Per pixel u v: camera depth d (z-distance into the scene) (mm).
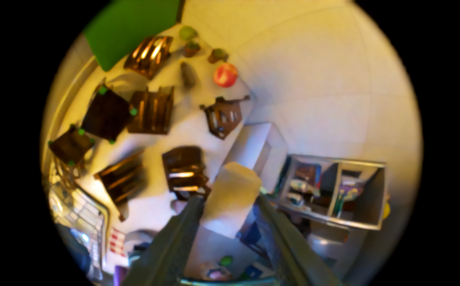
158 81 263
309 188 962
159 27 182
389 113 112
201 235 1281
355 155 413
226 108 337
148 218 264
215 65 375
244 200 69
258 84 455
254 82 455
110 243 145
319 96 334
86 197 118
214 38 310
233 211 70
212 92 382
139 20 93
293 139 670
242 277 1901
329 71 225
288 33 195
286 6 108
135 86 221
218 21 231
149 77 231
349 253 843
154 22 145
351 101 244
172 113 307
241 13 183
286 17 145
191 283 172
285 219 56
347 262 710
